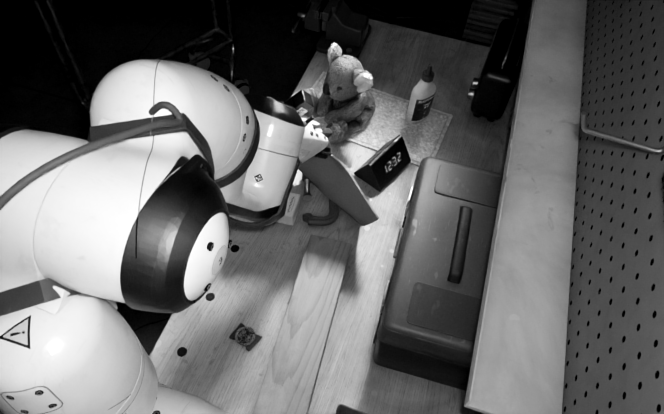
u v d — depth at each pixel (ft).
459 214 3.282
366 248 3.840
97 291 1.230
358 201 3.594
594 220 2.075
